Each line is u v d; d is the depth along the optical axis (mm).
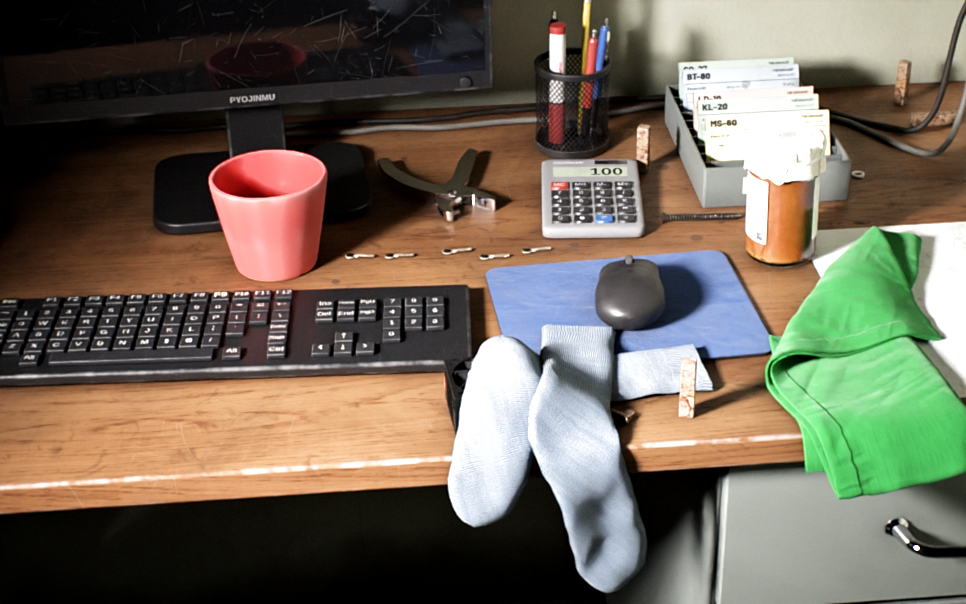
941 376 1378
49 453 1332
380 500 2196
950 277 1549
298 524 2205
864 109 1893
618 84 1930
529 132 1856
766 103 1743
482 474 1311
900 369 1394
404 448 1328
